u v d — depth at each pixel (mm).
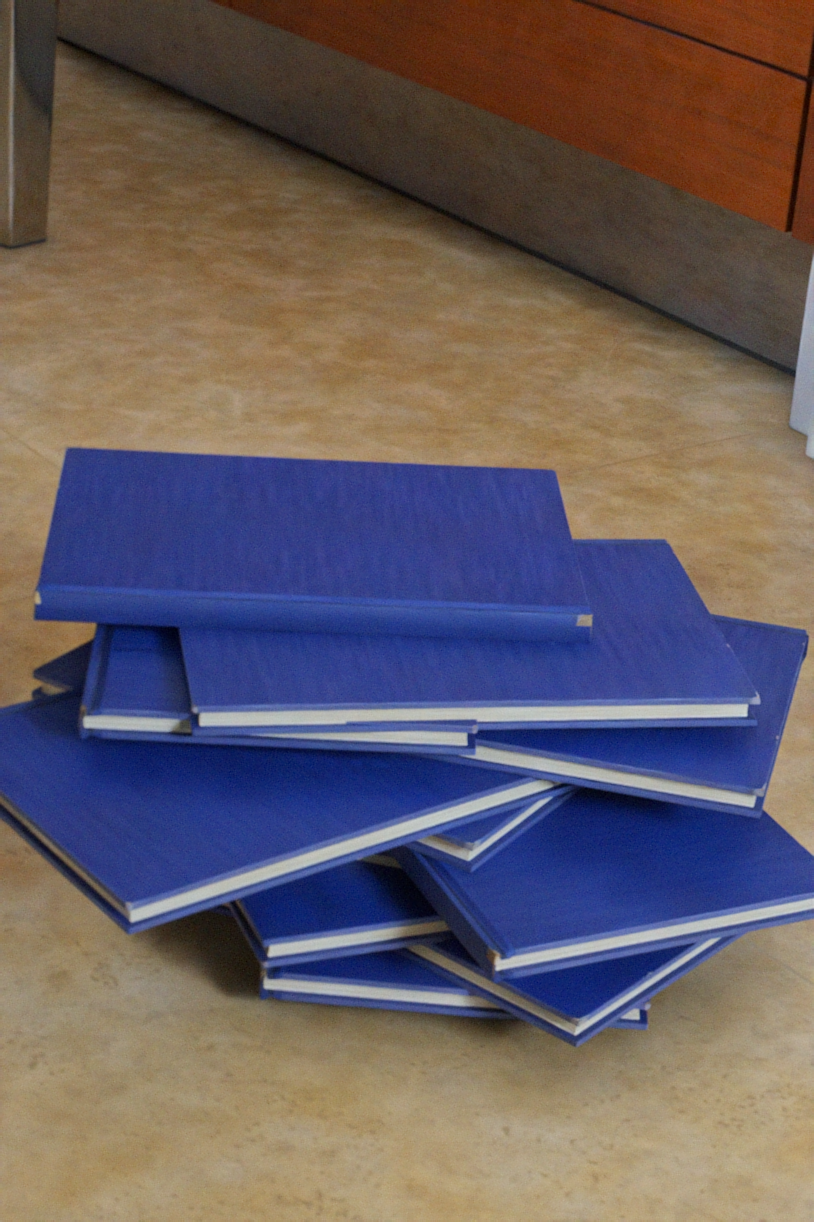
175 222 1627
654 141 1477
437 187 1712
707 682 870
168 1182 758
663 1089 844
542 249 1647
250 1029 839
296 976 836
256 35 1832
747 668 927
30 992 837
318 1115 802
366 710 827
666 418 1417
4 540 1156
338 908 837
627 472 1337
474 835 835
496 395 1414
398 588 880
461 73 1591
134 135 1804
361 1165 782
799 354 1412
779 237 1492
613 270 1602
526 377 1447
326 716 824
